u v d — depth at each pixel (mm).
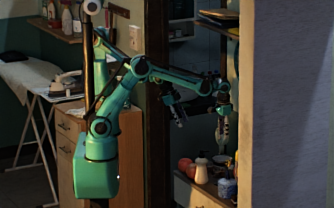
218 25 4687
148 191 6167
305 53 4181
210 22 4804
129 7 6016
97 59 4957
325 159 4398
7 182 7179
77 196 4793
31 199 6863
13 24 7406
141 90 6049
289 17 4088
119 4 6140
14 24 7410
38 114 7710
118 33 6223
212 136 6646
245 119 4186
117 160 4836
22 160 7621
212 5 6927
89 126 4606
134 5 5949
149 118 5988
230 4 4947
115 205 6142
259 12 4007
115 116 4619
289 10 4079
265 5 4012
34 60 7186
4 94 7523
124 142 6050
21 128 7670
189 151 6586
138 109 6062
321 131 4342
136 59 4549
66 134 6066
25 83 6563
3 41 7403
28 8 7431
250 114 4143
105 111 4601
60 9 6751
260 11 4008
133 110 6044
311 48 4190
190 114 6500
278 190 4312
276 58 4112
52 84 6279
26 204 6778
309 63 4206
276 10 4046
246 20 4055
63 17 6757
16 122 7635
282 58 4128
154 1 5785
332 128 4369
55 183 7148
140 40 5936
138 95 6100
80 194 4782
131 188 6166
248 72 4105
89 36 4683
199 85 4625
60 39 7153
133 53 6069
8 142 7648
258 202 4274
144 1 5795
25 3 7408
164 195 6183
